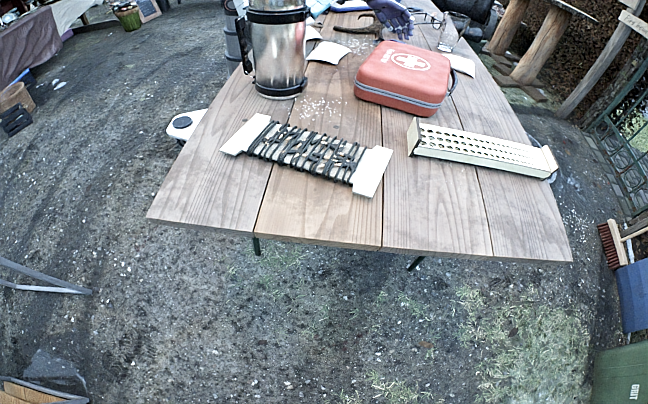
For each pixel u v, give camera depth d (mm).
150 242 1170
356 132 522
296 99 576
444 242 399
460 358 928
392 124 541
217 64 2025
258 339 970
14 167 1406
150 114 1661
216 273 1109
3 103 1455
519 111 1860
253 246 1079
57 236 1155
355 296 1075
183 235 1197
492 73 2195
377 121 544
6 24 1425
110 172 1385
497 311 1033
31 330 880
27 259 1071
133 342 924
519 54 2636
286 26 409
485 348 946
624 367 635
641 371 522
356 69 662
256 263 1140
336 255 1172
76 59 2284
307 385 878
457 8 1725
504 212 433
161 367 880
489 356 925
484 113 588
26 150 1493
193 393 835
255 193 437
